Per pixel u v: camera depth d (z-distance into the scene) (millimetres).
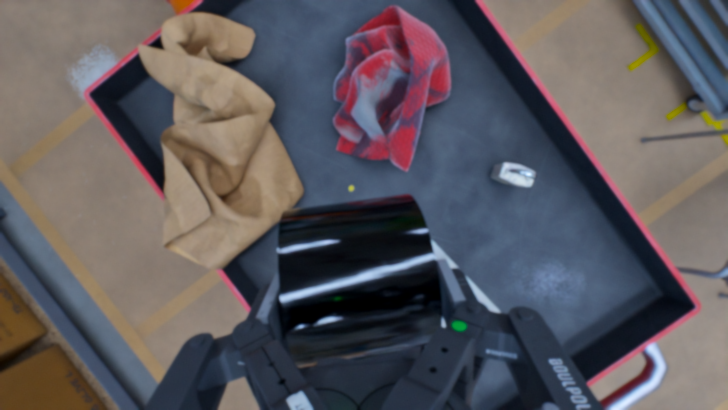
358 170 434
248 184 422
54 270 1358
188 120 402
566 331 437
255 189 414
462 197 432
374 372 109
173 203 374
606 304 434
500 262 435
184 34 376
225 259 388
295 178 430
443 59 370
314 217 174
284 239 162
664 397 1315
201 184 371
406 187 433
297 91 431
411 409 87
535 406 107
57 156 1334
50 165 1336
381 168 433
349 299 152
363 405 98
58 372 1188
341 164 434
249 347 123
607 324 435
